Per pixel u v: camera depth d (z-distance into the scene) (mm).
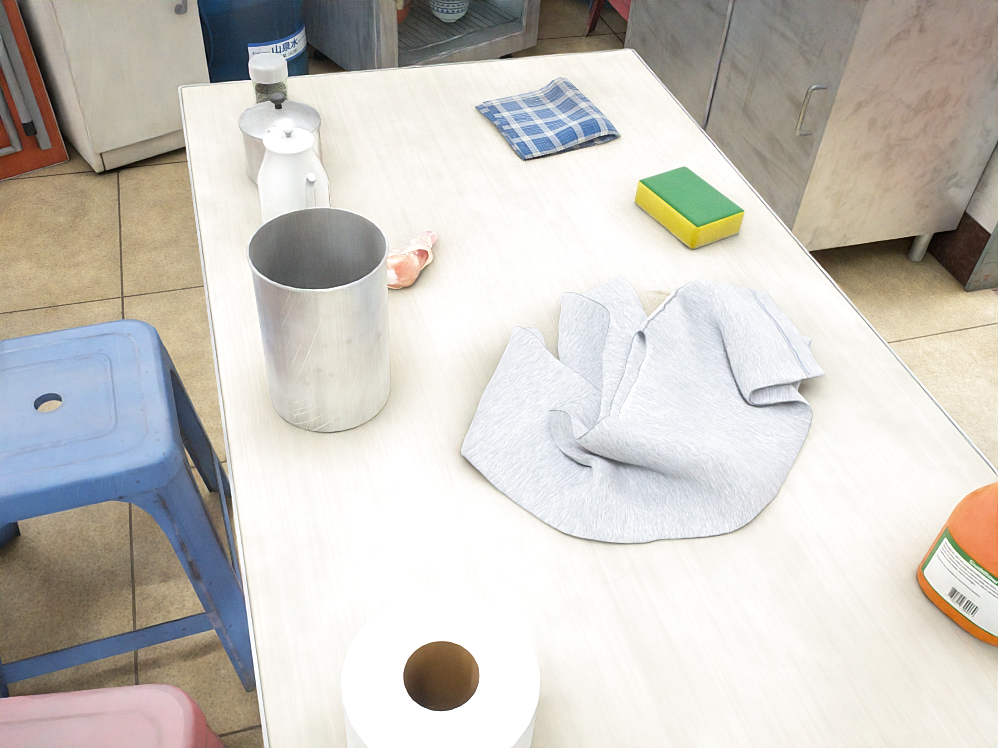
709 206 992
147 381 1180
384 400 794
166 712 878
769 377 813
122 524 1568
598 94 1216
